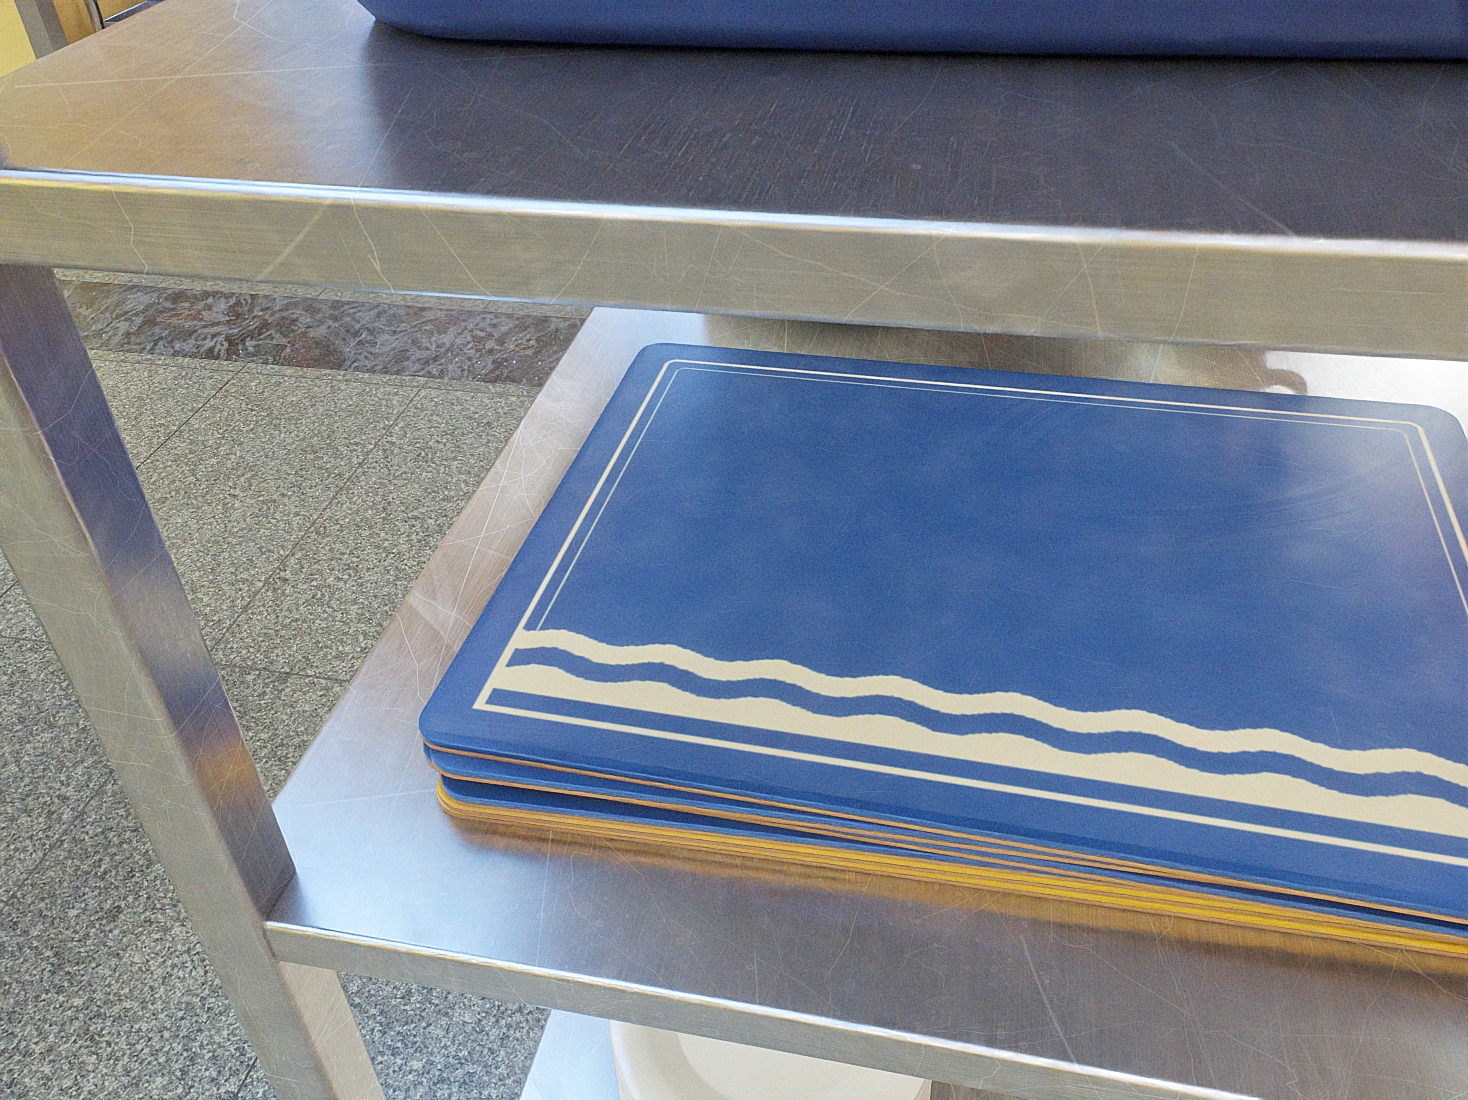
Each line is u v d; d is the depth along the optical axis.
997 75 0.248
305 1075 0.423
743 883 0.377
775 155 0.218
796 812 0.370
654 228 0.204
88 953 1.069
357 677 0.457
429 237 0.214
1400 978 0.345
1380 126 0.217
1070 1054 0.330
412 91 0.255
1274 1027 0.334
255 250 0.224
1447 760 0.371
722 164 0.216
